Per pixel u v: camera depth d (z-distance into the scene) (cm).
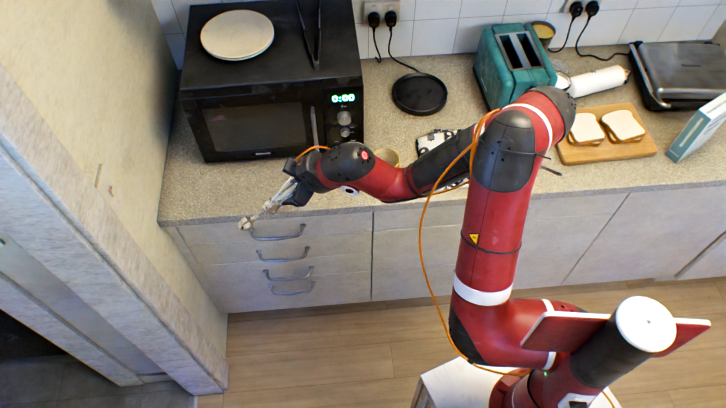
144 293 131.2
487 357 98.9
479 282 91.5
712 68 167.8
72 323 158.9
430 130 166.7
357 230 166.5
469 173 106.0
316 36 147.7
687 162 160.4
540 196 155.5
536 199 156.7
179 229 156.5
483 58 166.7
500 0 168.9
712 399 210.7
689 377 215.4
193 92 136.1
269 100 138.4
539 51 159.5
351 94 139.7
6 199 91.4
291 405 208.8
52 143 93.5
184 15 163.1
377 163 115.5
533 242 184.7
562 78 167.9
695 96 164.2
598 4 170.7
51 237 102.9
